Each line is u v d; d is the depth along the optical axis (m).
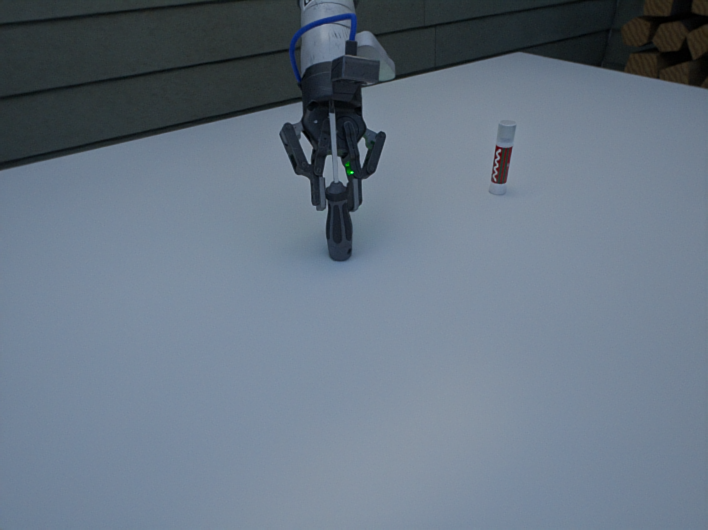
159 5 1.240
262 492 0.369
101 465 0.393
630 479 0.368
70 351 0.501
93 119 1.280
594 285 0.563
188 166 0.885
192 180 0.835
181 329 0.524
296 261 0.623
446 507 0.355
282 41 1.468
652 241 0.634
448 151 0.903
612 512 0.349
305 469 0.384
